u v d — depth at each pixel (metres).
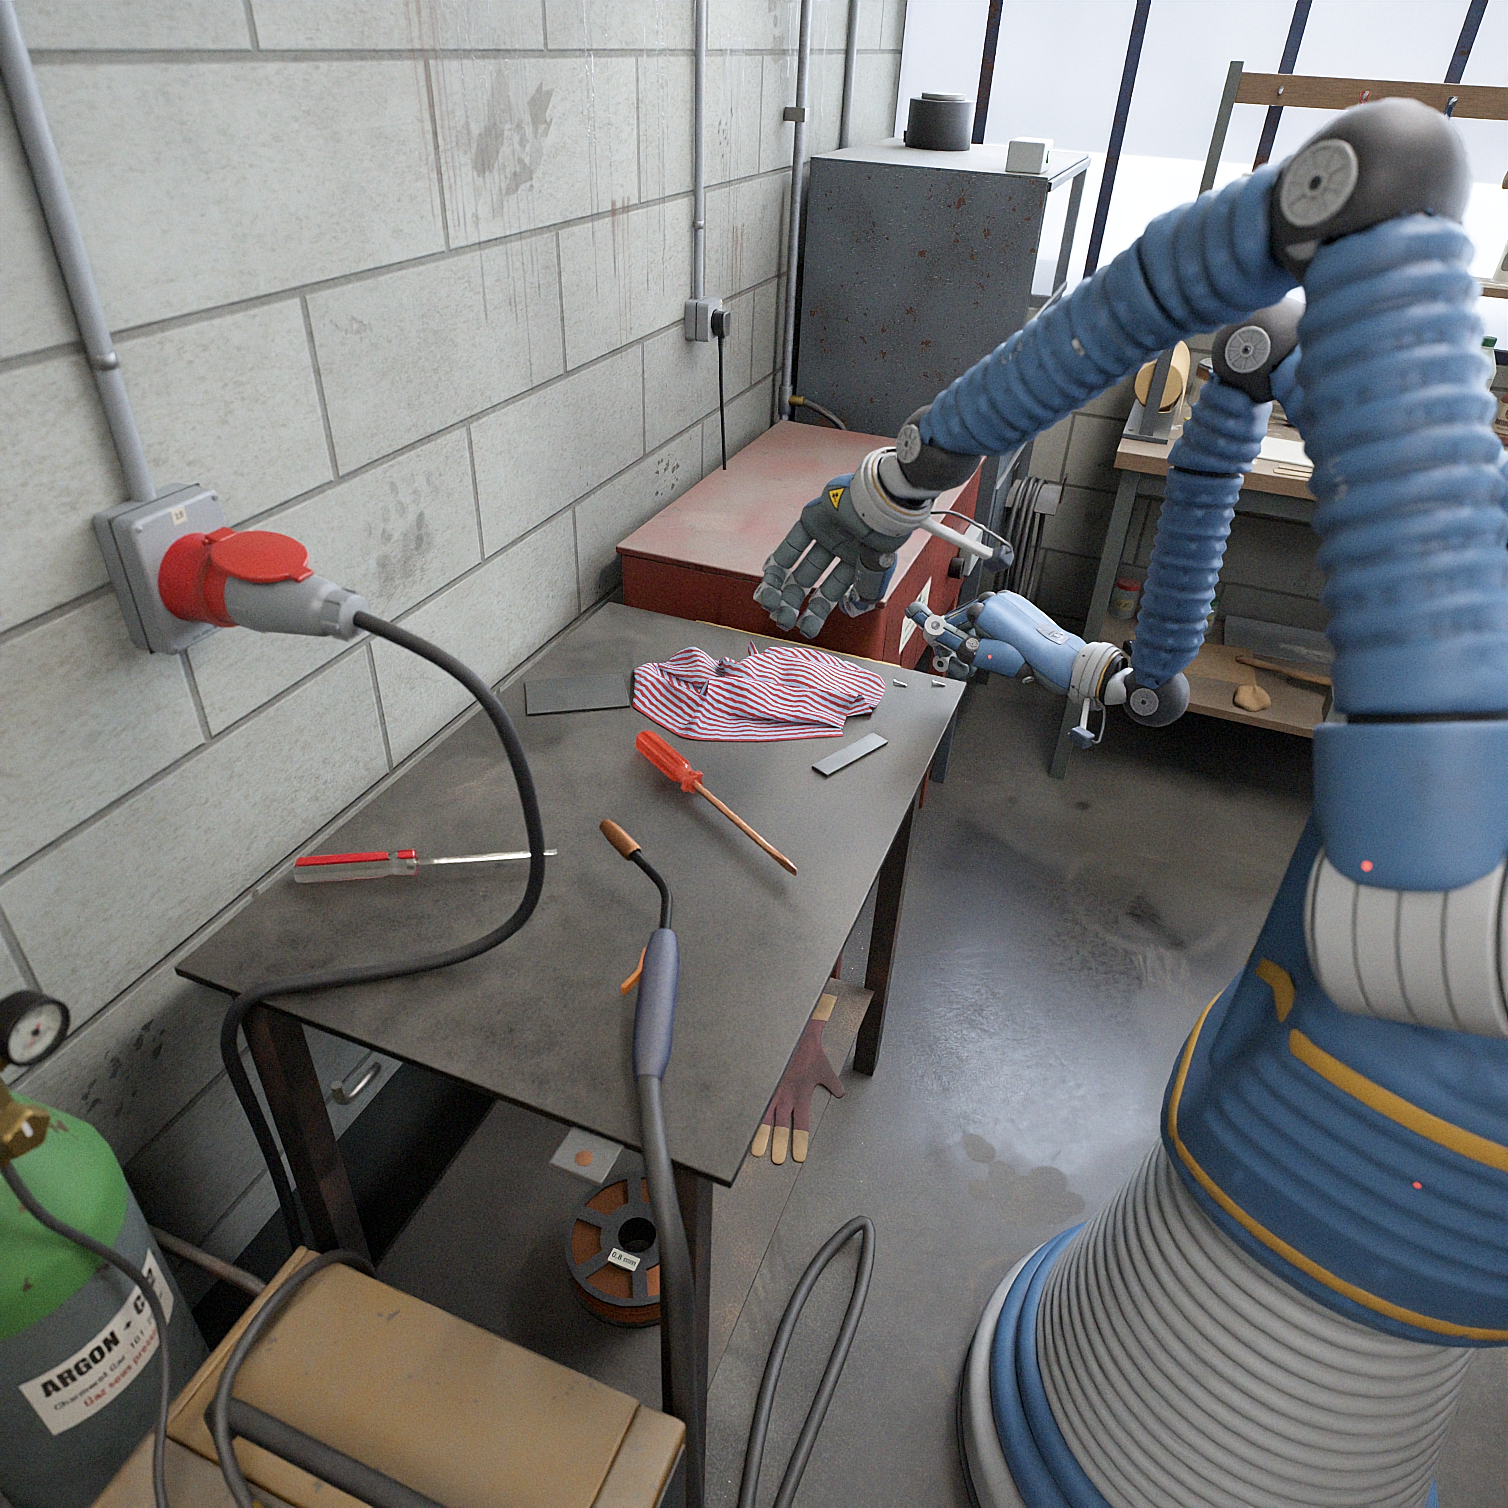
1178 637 1.281
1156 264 0.746
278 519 1.125
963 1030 2.132
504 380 1.441
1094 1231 1.323
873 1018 1.943
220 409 1.023
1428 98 2.290
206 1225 1.290
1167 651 1.290
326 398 1.147
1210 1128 0.932
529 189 1.388
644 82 1.588
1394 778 0.606
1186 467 1.207
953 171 2.077
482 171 1.293
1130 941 2.363
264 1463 0.868
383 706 1.367
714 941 1.115
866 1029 1.966
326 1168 1.247
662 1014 0.982
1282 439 2.449
